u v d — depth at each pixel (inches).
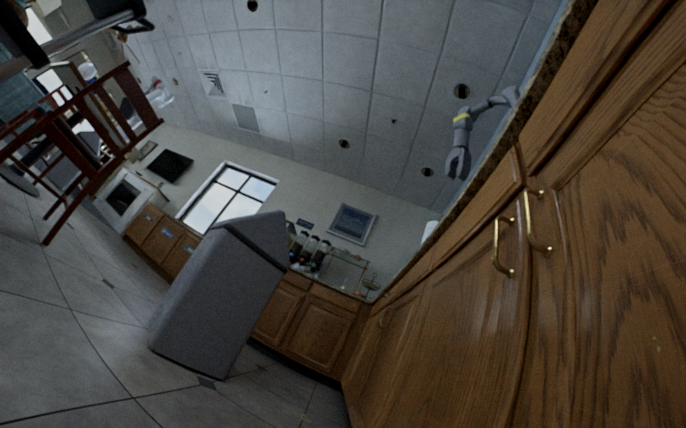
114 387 11.81
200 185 143.00
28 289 11.89
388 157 117.13
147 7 84.38
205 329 29.34
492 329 10.07
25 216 21.14
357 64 83.20
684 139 2.39
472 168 97.41
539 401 4.50
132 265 64.12
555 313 5.94
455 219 26.54
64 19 83.67
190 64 115.61
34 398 5.59
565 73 8.28
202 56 107.32
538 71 10.53
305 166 152.53
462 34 56.38
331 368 67.05
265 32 84.18
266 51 92.80
